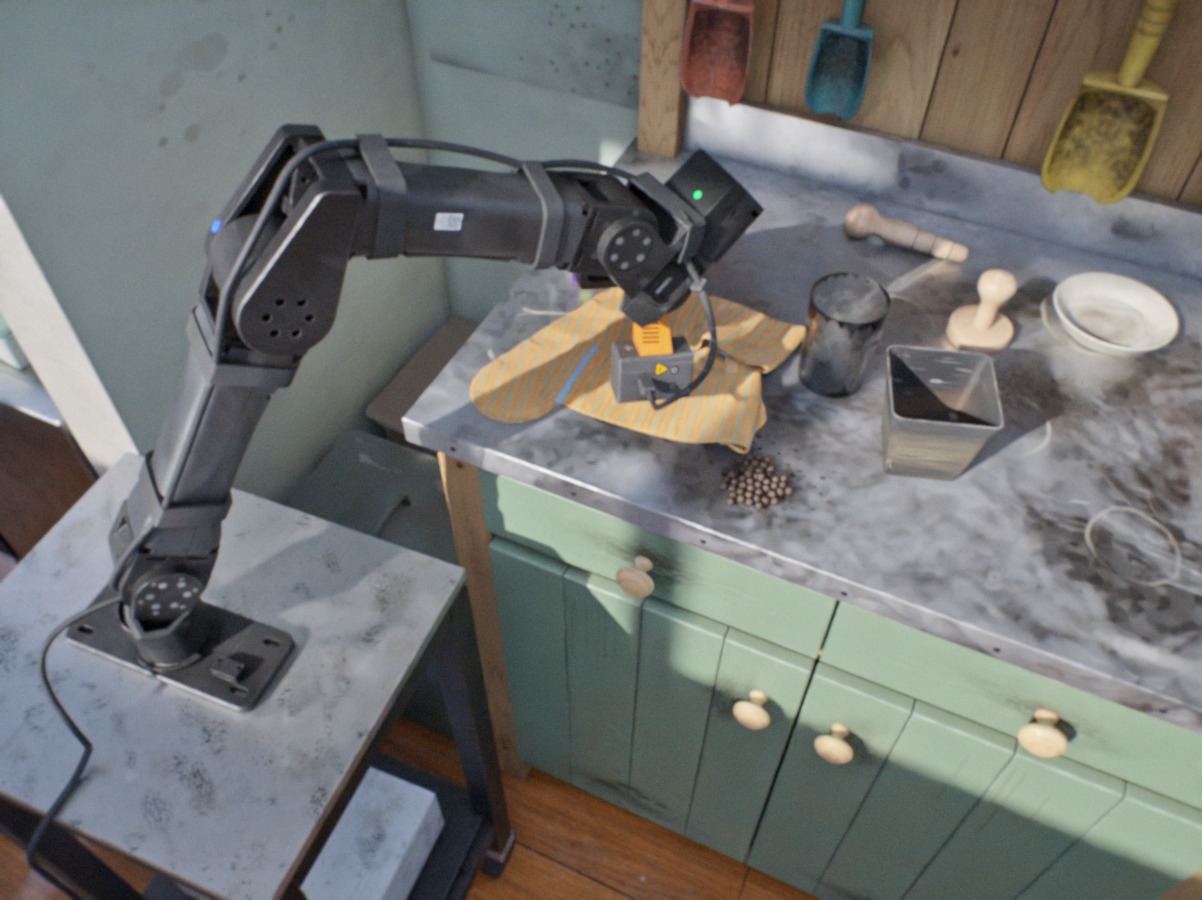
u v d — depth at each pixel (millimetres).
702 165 755
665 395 842
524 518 956
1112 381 942
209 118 1042
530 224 665
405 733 1584
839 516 829
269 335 604
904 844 1095
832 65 1027
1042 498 844
